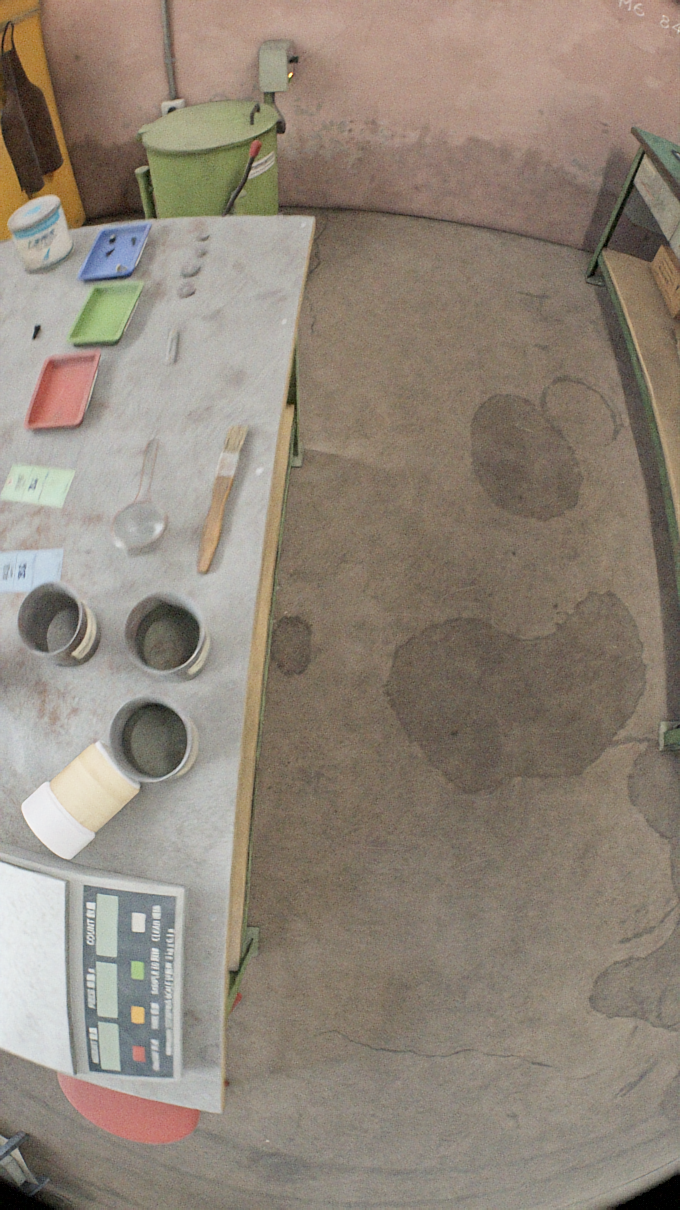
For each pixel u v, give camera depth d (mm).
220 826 601
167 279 865
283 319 834
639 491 1665
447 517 1601
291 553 1549
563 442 1707
